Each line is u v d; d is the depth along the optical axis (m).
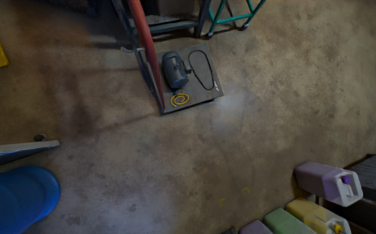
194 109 1.243
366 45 1.721
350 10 1.699
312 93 1.515
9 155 0.771
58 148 1.023
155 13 1.028
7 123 0.971
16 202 0.725
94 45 1.109
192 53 1.126
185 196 1.186
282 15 1.492
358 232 1.260
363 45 1.711
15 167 0.966
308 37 1.546
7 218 0.678
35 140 0.964
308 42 1.542
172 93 1.076
